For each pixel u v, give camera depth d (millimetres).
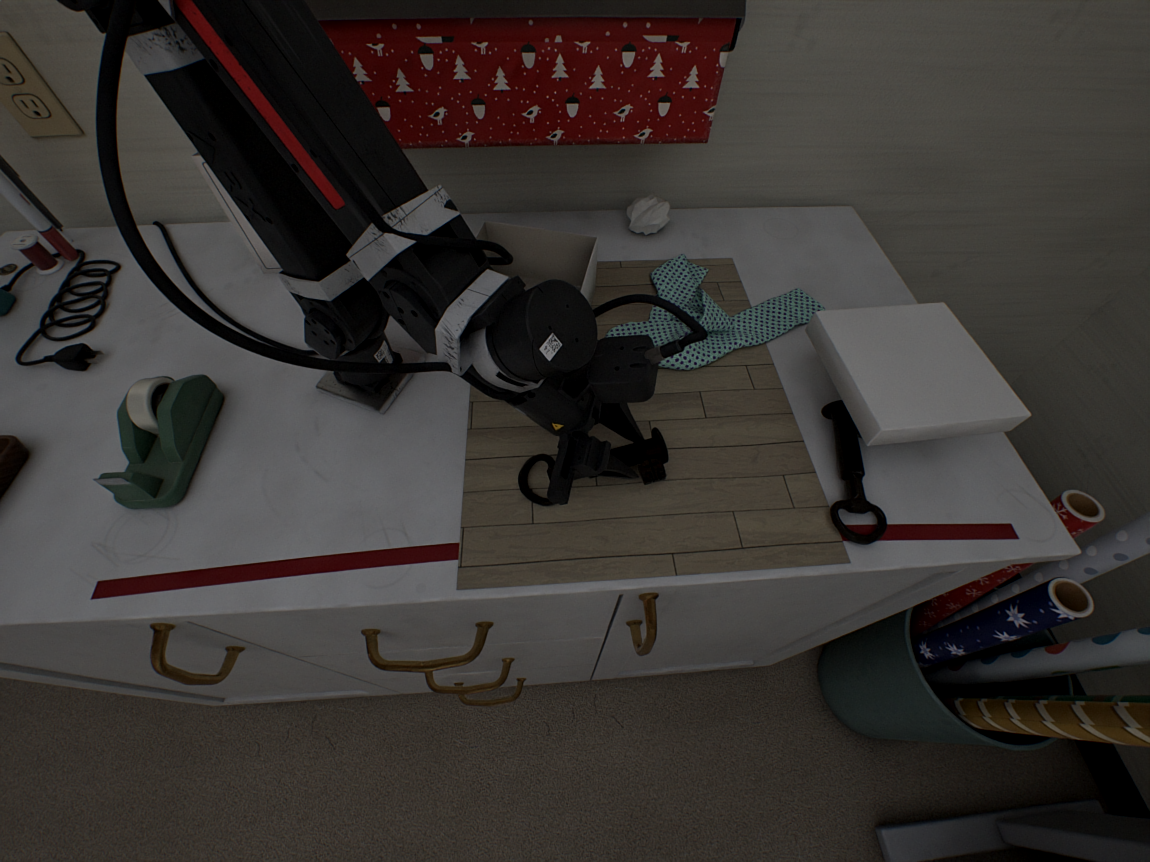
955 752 1101
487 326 339
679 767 1080
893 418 428
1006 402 441
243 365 558
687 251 693
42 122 598
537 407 393
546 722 1125
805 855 995
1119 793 1020
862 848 1002
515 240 599
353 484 475
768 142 698
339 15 432
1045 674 813
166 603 408
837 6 567
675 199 763
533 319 306
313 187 303
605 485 479
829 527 458
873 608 664
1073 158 746
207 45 256
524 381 353
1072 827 867
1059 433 1142
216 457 489
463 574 427
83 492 464
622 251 690
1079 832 829
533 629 597
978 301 998
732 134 685
